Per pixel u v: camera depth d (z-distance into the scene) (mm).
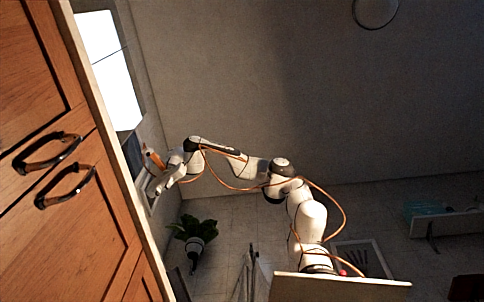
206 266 2070
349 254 2005
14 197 402
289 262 2018
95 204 598
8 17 435
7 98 418
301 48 2160
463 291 1621
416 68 2224
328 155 2563
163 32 2111
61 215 498
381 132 2464
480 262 1846
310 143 2511
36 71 477
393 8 1974
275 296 764
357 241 2078
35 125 463
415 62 2204
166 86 2289
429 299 1681
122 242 687
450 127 2443
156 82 2275
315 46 2153
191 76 2254
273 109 2374
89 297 548
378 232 2152
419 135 2476
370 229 2186
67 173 512
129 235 707
